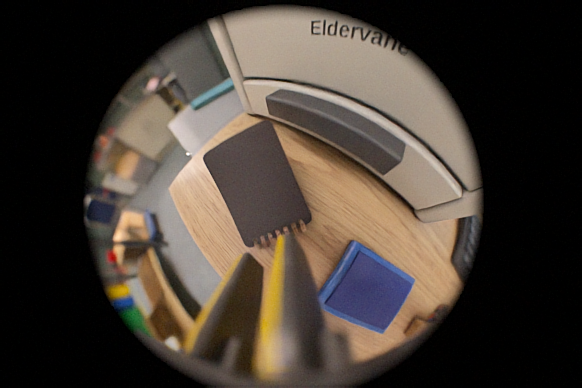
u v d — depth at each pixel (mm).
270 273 106
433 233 87
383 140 59
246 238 105
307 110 77
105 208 849
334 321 82
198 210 137
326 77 62
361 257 88
